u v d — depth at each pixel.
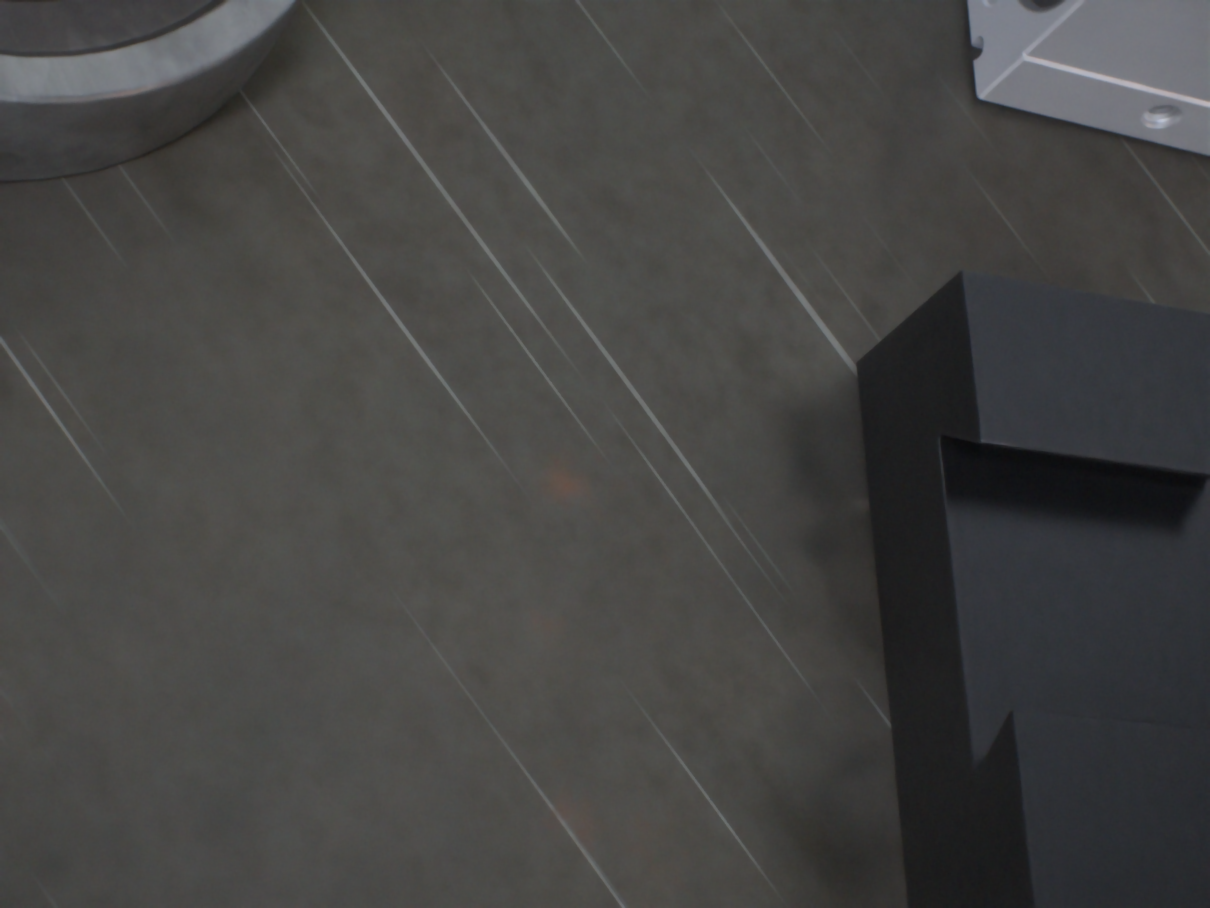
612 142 0.387
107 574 0.327
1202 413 0.373
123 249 0.346
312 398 0.349
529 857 0.337
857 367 0.389
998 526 0.364
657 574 0.361
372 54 0.375
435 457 0.354
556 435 0.363
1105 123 0.428
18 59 0.325
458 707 0.341
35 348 0.335
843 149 0.406
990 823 0.341
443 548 0.349
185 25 0.338
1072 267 0.417
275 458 0.343
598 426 0.367
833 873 0.355
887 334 0.383
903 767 0.363
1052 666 0.358
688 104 0.396
